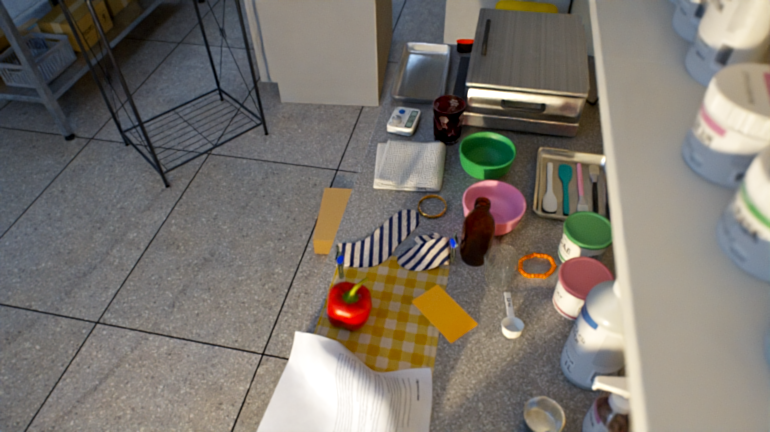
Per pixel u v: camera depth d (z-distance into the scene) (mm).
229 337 1956
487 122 1291
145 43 3454
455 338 924
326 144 2700
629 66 582
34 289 2129
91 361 1905
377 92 2846
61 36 2786
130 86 3114
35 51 2939
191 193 2483
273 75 2846
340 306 892
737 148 424
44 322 2022
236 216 2373
